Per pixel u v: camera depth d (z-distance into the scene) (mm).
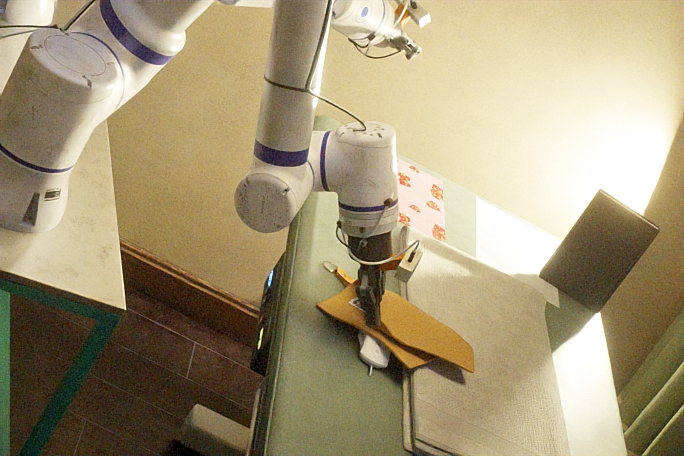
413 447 2117
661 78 2986
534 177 3149
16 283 2142
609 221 2738
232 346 3450
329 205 2692
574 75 3028
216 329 3476
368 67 3123
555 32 2997
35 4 2824
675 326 3145
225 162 3294
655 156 3064
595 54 2998
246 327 3456
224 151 3282
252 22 3136
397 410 2201
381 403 2199
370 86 3141
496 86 3078
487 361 2413
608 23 2962
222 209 3347
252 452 2190
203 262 3418
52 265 2190
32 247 2207
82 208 2365
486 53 3051
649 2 2922
